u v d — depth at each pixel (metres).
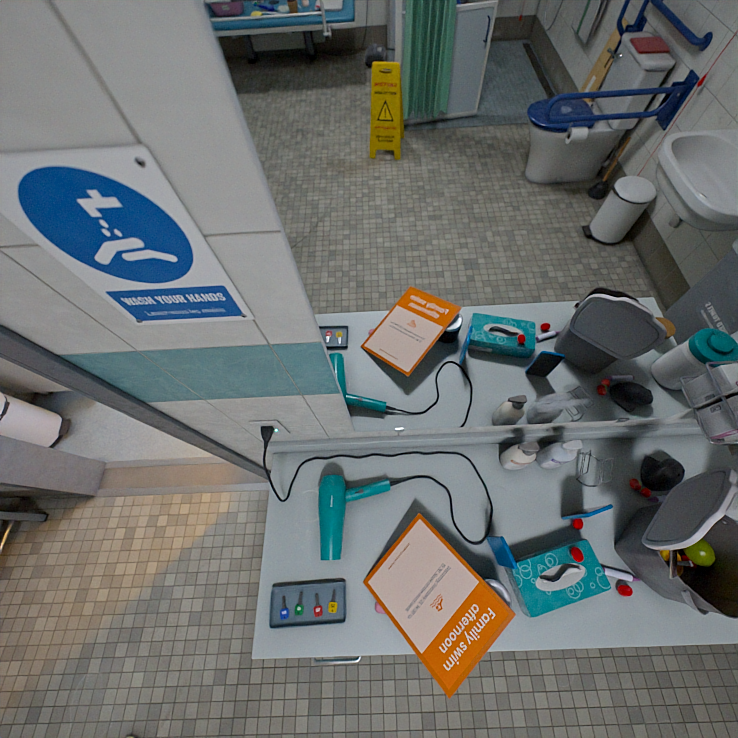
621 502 0.958
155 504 1.767
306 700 1.399
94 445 1.922
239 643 1.493
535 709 1.361
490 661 1.433
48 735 1.381
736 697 1.354
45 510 1.775
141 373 0.575
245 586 1.588
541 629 0.837
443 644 0.783
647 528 0.780
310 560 0.923
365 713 1.375
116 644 1.508
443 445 1.041
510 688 1.392
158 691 1.430
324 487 0.934
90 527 1.729
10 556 1.683
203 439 0.904
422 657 0.789
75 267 0.350
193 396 0.671
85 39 0.196
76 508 1.773
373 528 0.952
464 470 1.013
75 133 0.240
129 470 1.851
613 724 1.334
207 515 1.733
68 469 1.646
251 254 0.346
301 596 0.882
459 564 0.827
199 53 0.203
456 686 0.748
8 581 1.635
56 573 1.642
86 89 0.217
